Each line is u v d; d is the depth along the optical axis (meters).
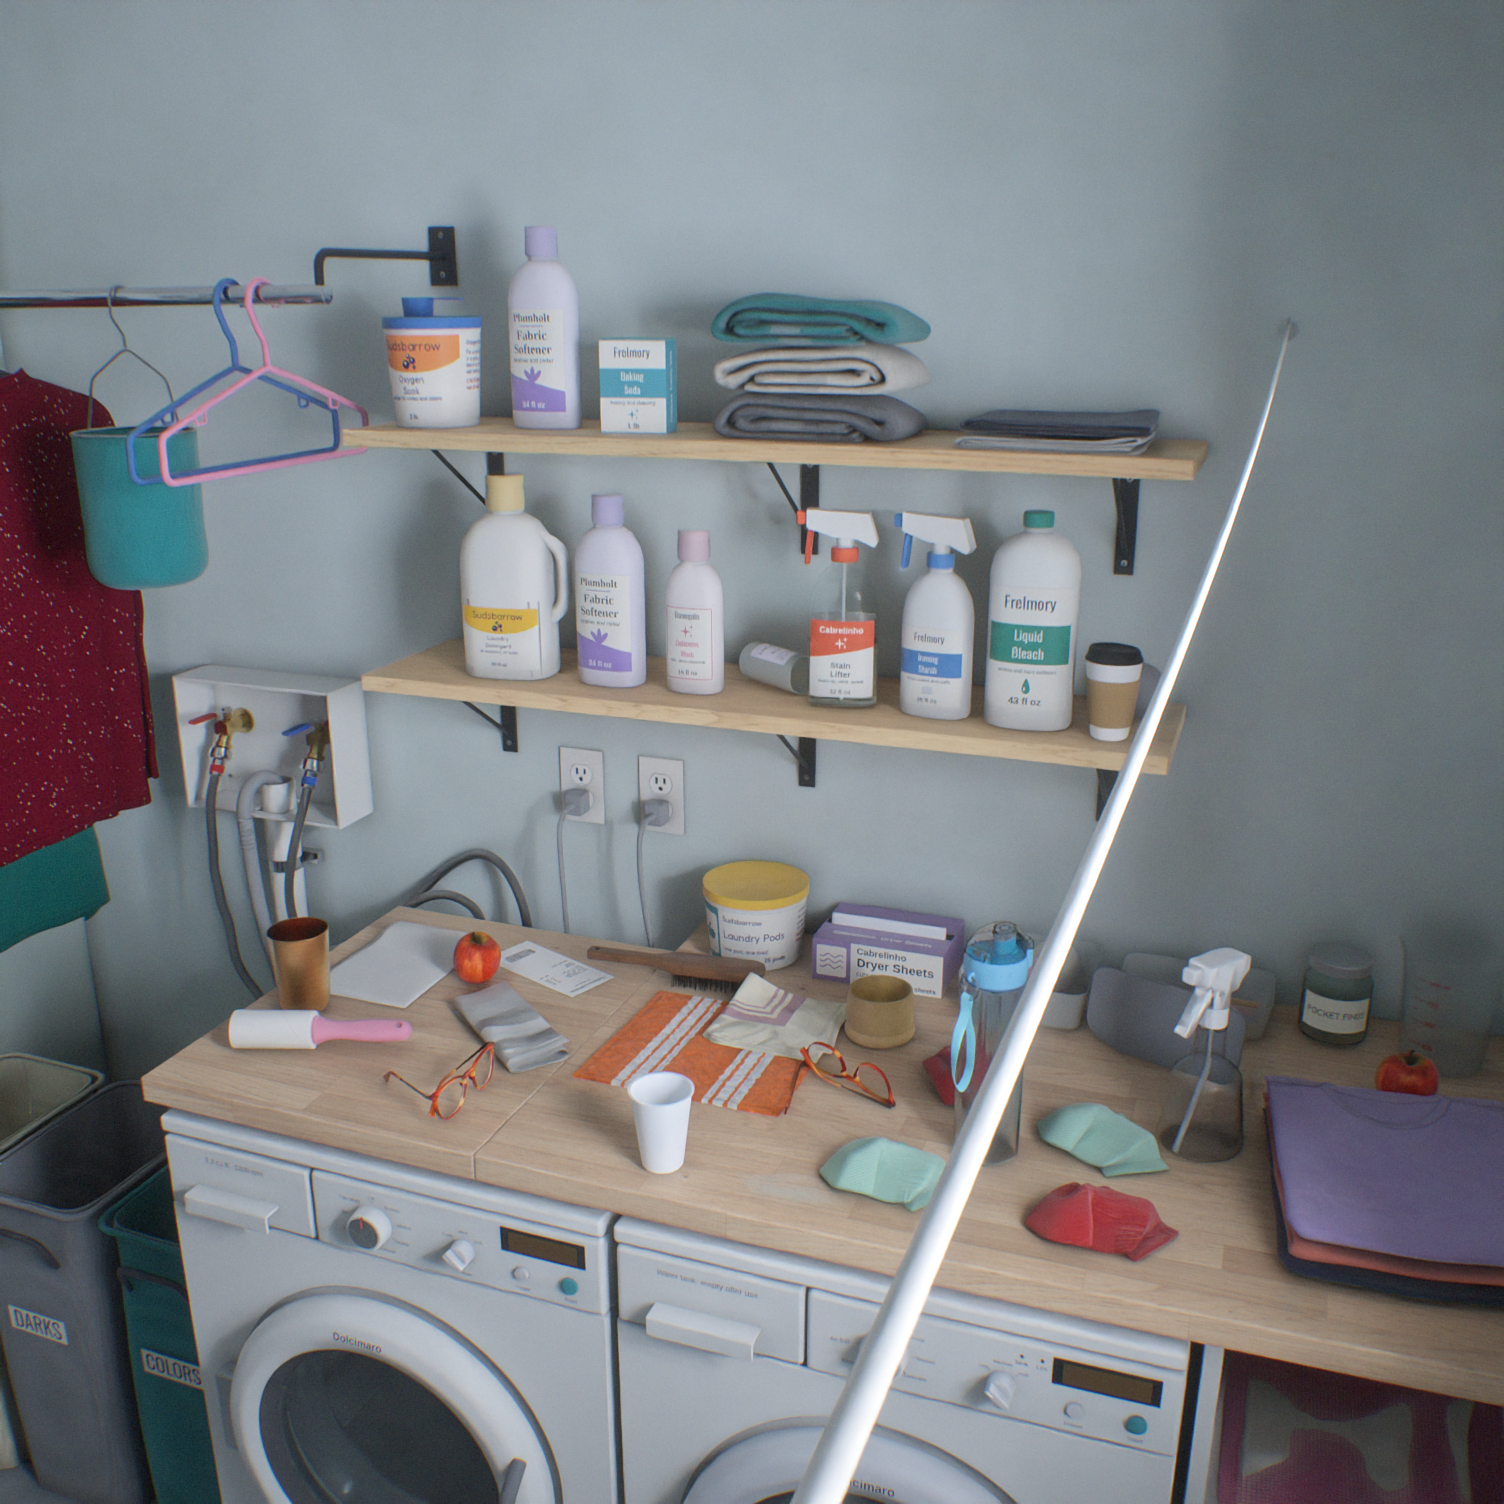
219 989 2.591
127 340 2.266
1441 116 1.573
